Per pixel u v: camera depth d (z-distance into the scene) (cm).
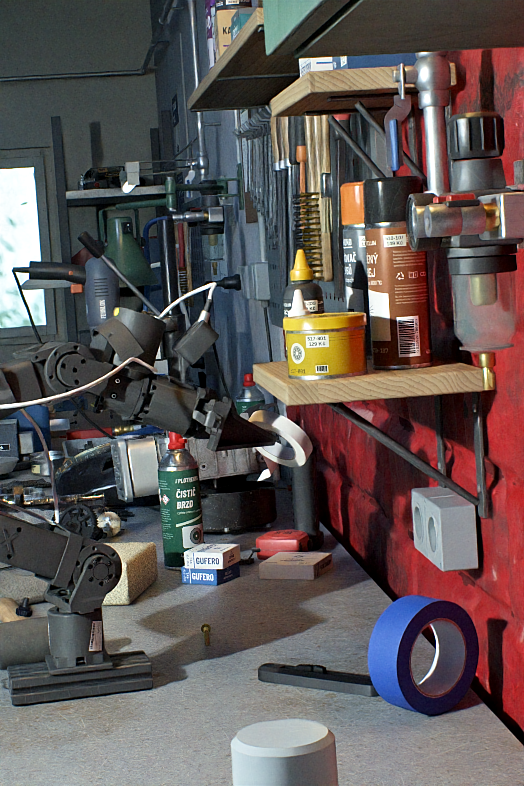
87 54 680.1
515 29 102.9
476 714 160.3
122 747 157.5
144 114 685.3
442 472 181.7
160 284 563.0
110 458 305.6
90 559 174.0
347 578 227.1
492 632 168.0
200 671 183.2
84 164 684.1
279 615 207.7
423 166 184.0
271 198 277.6
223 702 170.4
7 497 283.7
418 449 200.2
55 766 152.8
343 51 109.0
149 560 229.6
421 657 182.9
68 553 173.3
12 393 169.2
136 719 166.4
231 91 280.2
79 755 155.8
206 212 386.4
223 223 396.8
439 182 150.4
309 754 91.8
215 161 435.7
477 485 164.8
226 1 277.1
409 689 158.4
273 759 91.5
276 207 272.1
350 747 152.7
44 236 687.4
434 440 193.4
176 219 390.3
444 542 169.4
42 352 170.8
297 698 169.9
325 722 160.9
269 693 172.5
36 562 172.0
